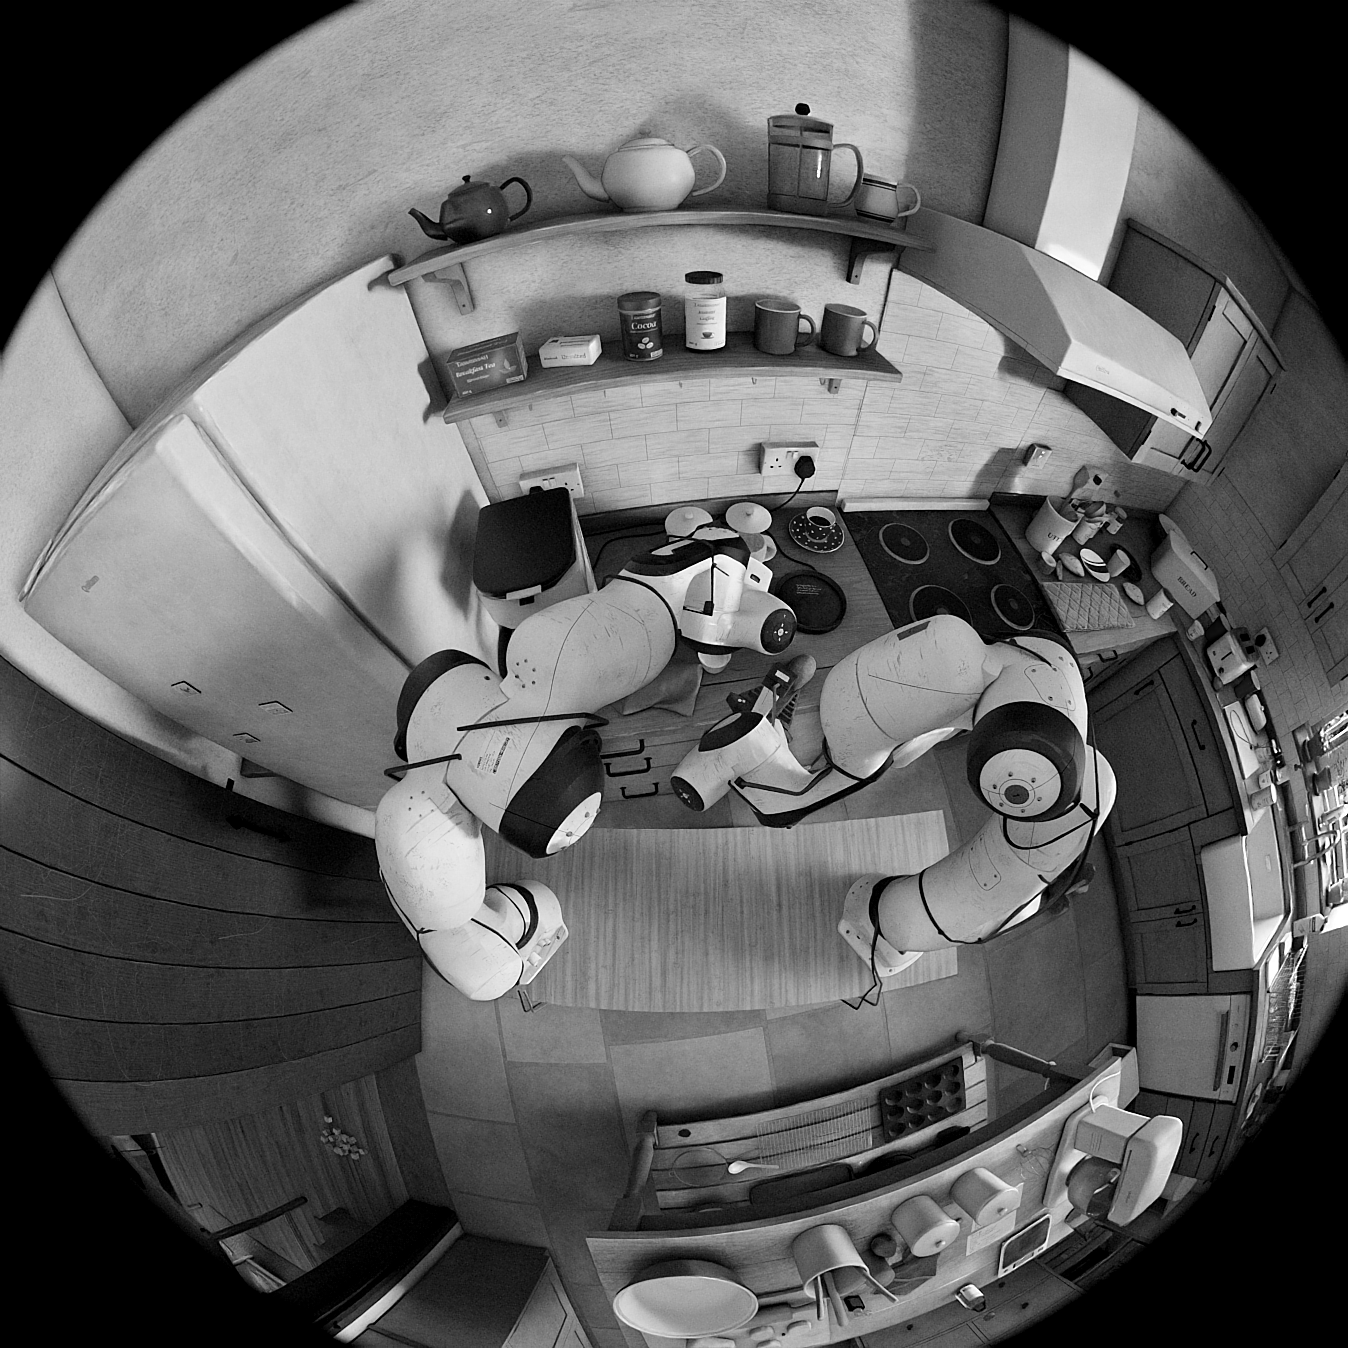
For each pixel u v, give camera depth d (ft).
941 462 3.608
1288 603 1.888
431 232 1.289
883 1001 4.372
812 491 3.896
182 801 1.841
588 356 2.201
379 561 1.766
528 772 1.060
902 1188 1.441
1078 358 1.123
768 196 1.424
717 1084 4.013
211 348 1.404
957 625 1.136
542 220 1.603
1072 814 0.935
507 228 1.590
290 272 1.300
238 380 0.760
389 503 1.855
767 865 2.728
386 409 1.758
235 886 2.196
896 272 1.995
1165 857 3.424
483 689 1.168
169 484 0.626
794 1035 4.277
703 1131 3.319
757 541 3.585
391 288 1.573
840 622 3.385
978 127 0.806
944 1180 1.395
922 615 3.430
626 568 1.573
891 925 1.519
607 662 1.226
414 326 1.925
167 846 1.614
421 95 0.633
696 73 0.829
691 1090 3.985
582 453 3.242
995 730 0.914
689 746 3.840
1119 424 2.183
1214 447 1.805
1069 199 0.821
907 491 3.955
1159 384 1.085
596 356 2.276
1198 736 3.037
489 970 1.434
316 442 1.245
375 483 1.717
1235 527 2.680
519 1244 2.454
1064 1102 1.482
